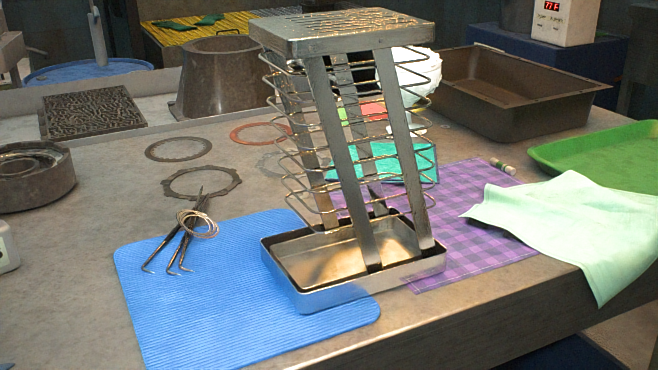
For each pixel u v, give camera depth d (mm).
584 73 3084
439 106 1267
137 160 1091
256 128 1227
